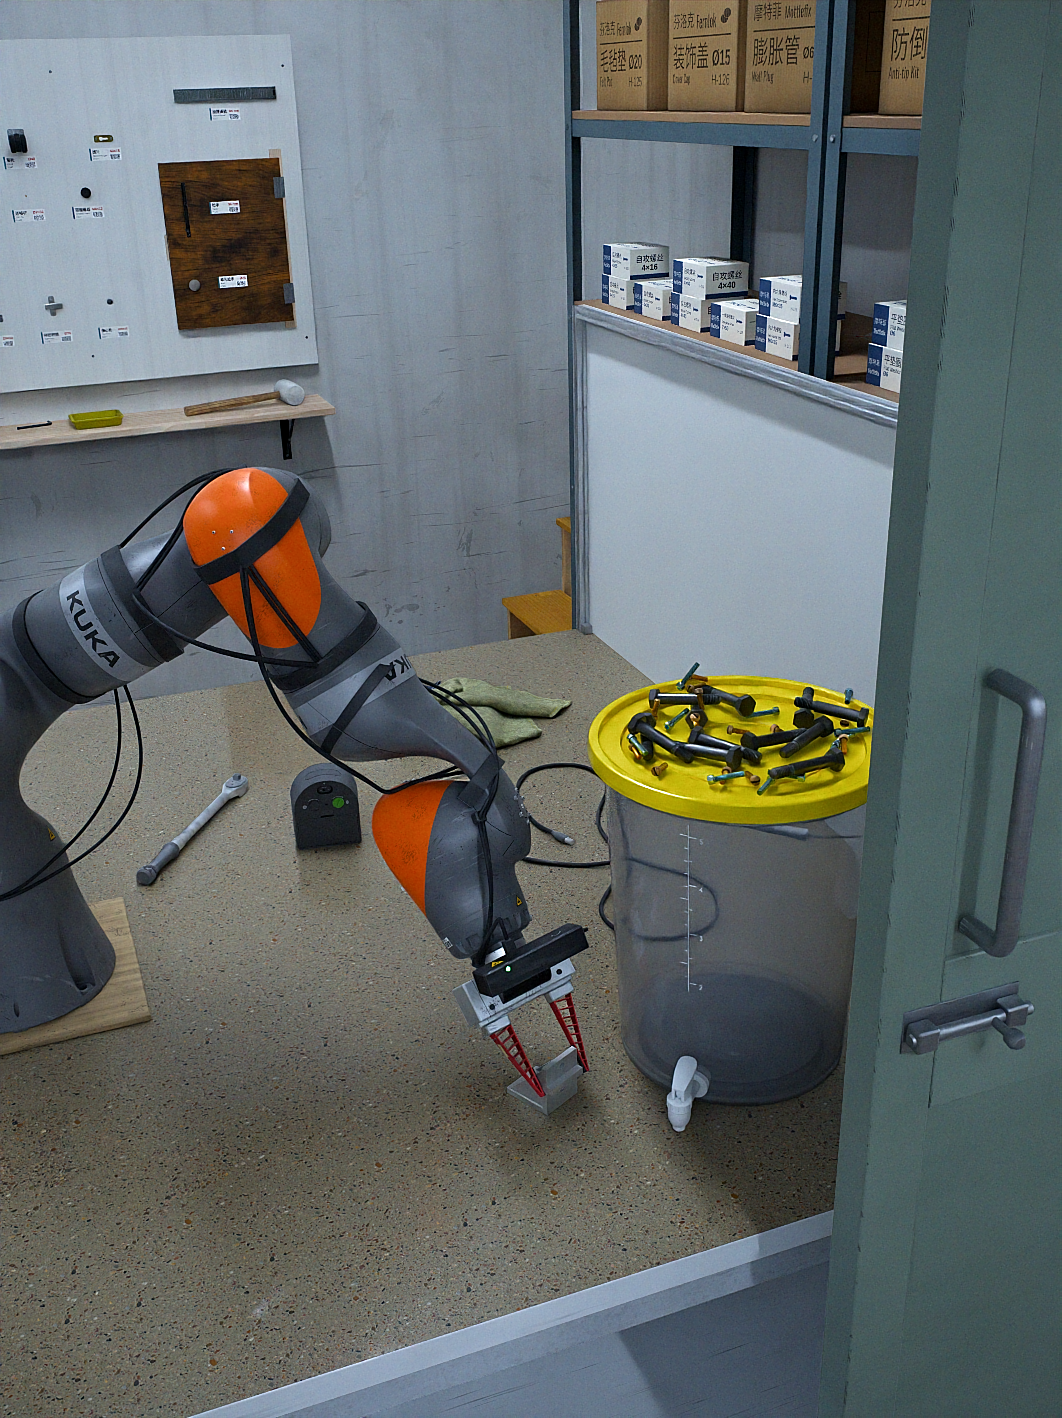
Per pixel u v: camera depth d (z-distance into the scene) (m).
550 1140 1.484
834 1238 1.204
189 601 1.545
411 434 4.034
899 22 1.950
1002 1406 1.342
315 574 1.457
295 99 3.593
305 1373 1.224
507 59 3.742
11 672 1.597
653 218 3.582
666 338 2.268
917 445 0.907
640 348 2.410
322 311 3.816
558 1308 1.296
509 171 3.854
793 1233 1.374
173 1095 1.567
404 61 3.652
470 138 3.784
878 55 2.123
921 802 1.004
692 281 2.652
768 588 2.137
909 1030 1.079
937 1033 1.073
